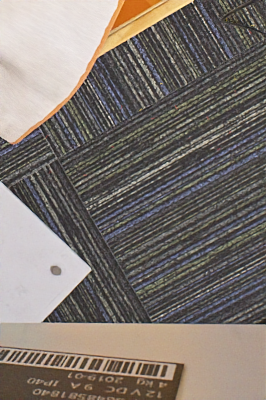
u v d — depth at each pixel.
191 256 1.507
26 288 1.542
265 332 0.100
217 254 1.500
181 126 1.505
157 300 1.518
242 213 1.492
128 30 0.666
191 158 1.504
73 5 0.668
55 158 1.541
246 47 1.485
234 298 1.497
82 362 0.092
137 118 1.517
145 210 1.518
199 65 1.498
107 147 1.526
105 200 1.529
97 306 1.535
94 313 1.536
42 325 0.105
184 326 0.103
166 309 1.516
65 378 0.088
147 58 1.512
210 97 1.497
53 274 1.533
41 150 1.545
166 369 0.089
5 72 0.672
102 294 1.533
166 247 1.514
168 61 1.507
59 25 0.668
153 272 1.518
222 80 1.493
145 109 1.514
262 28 1.481
